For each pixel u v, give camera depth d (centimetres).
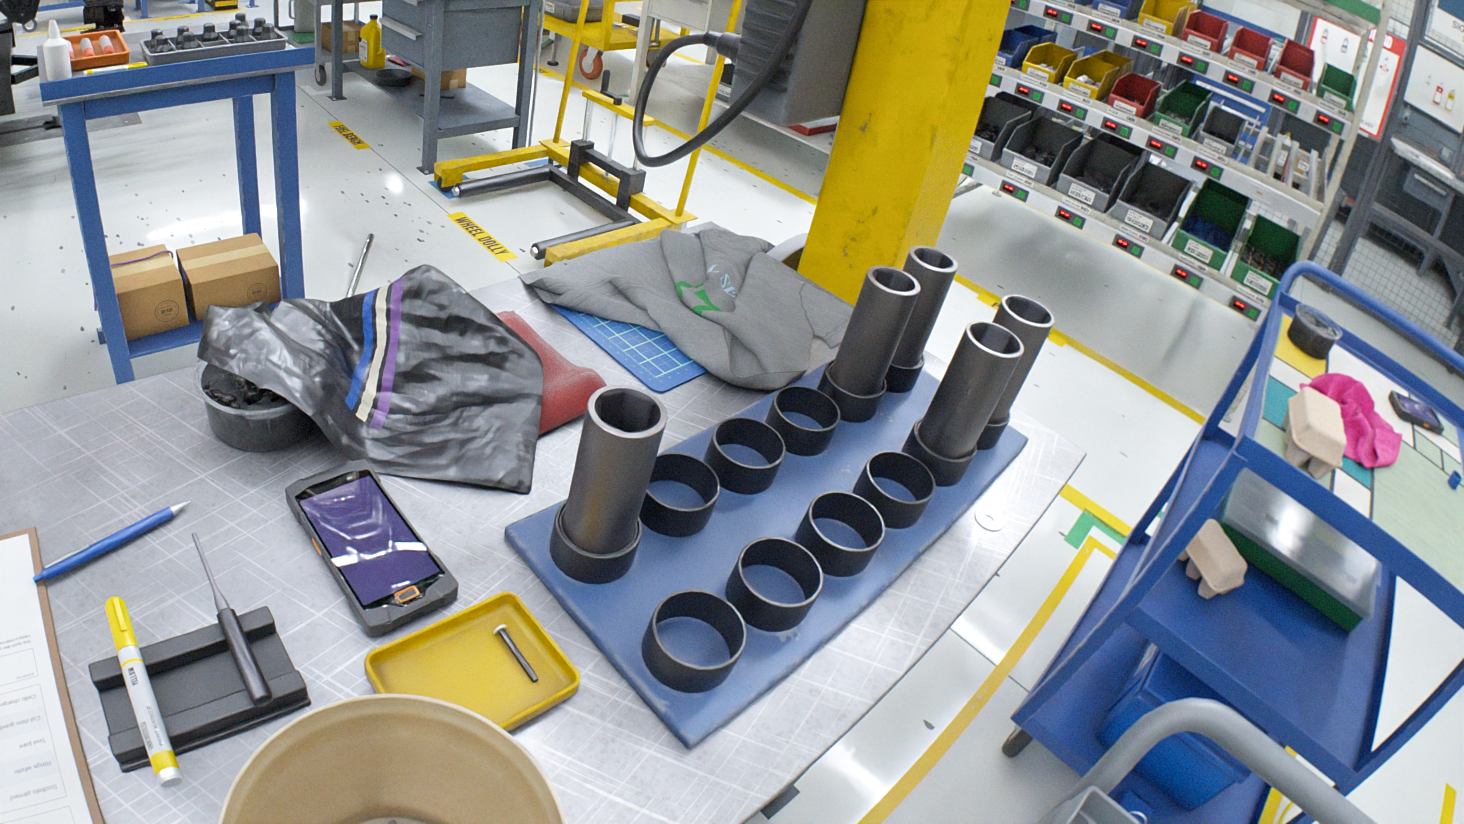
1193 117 199.2
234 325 63.2
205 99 161.8
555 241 267.3
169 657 42.4
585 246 257.6
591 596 50.5
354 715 34.0
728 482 60.0
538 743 41.1
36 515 53.1
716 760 39.7
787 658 45.4
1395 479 56.1
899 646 46.6
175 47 168.6
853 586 50.7
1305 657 63.7
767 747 40.3
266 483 59.7
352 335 73.9
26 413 63.3
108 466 59.1
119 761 36.0
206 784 36.5
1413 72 311.0
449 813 34.9
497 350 71.1
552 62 503.8
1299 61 177.4
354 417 65.4
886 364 65.9
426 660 45.9
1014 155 253.9
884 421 68.3
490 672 45.3
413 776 35.7
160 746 35.5
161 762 34.6
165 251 192.3
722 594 50.6
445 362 70.4
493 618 49.3
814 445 63.3
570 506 51.0
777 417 64.9
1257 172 178.7
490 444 63.4
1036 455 64.6
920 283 67.7
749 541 55.2
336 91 412.3
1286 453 65.1
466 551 55.1
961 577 51.9
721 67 257.2
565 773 39.2
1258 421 72.8
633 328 83.0
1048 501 58.8
